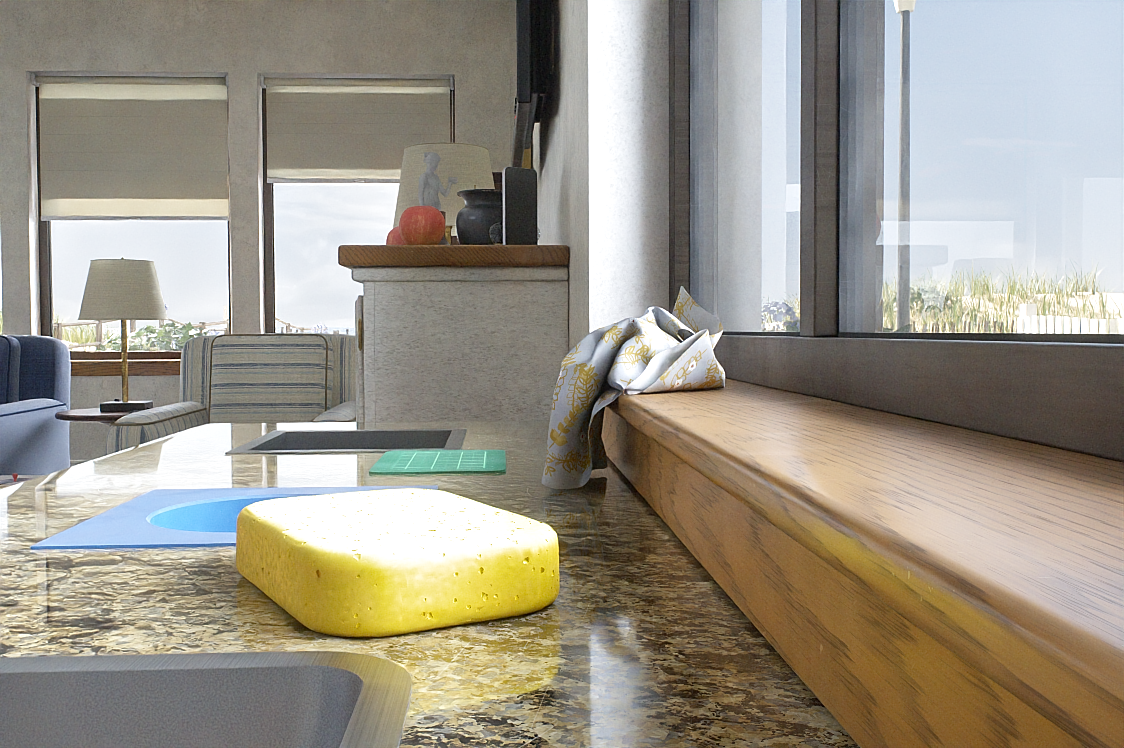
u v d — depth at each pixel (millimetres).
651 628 488
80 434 5699
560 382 895
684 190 1425
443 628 490
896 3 9175
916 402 605
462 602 489
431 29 5728
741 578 499
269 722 428
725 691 403
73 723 424
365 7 5704
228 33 5669
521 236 2084
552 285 1885
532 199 2098
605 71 1459
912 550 255
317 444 1432
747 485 413
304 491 896
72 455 5700
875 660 322
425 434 1440
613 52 1458
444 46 5735
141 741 425
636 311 1473
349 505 598
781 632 429
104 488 934
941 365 571
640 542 685
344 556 476
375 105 5808
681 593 553
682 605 529
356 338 1899
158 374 5698
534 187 2100
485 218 2211
